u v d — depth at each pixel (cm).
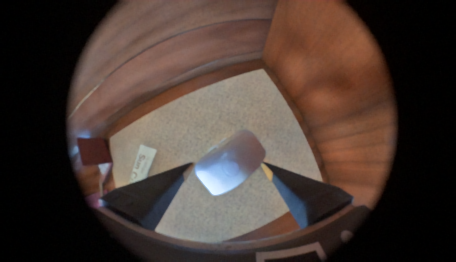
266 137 18.2
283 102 20.4
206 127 18.6
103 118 15.6
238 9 11.2
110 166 14.3
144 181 5.1
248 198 15.0
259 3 10.7
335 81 10.0
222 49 18.6
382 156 5.1
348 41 5.8
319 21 7.5
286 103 20.4
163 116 19.1
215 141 17.9
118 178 14.3
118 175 14.6
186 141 17.7
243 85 21.4
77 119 9.6
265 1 10.4
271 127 18.8
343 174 11.9
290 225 13.0
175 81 21.0
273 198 14.9
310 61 12.6
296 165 16.6
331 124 13.2
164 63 15.4
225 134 18.3
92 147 11.9
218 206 14.4
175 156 16.8
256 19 13.8
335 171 13.9
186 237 11.9
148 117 19.0
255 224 13.3
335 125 12.5
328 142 14.8
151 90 19.2
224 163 8.1
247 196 15.1
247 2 10.2
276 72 22.3
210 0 8.7
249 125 18.8
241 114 19.4
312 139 18.4
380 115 5.2
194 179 15.8
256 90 21.1
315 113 16.2
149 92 19.3
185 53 15.8
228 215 13.9
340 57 7.8
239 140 9.3
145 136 17.7
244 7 11.0
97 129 16.3
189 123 18.7
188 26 11.3
